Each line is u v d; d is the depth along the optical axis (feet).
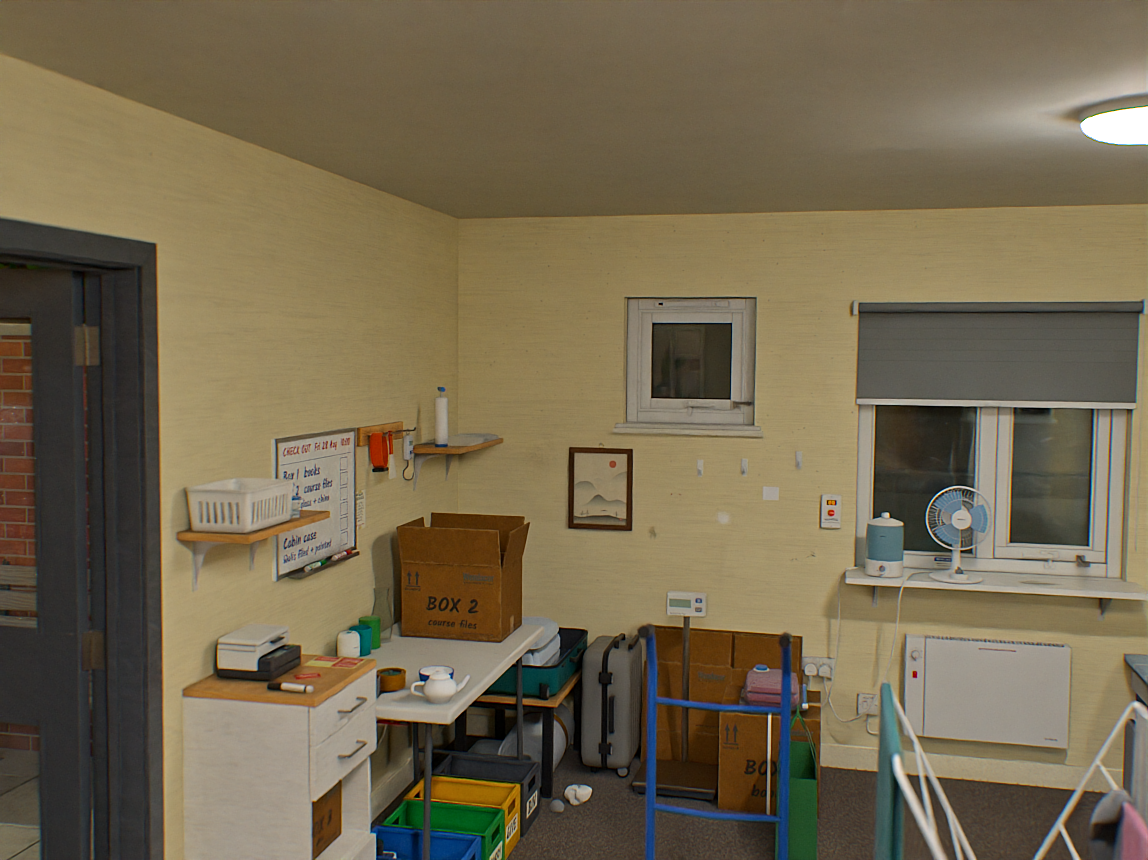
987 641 16.104
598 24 7.165
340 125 10.431
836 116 9.864
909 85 8.727
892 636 16.506
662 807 9.947
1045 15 6.938
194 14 7.050
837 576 16.631
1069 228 15.647
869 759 16.641
